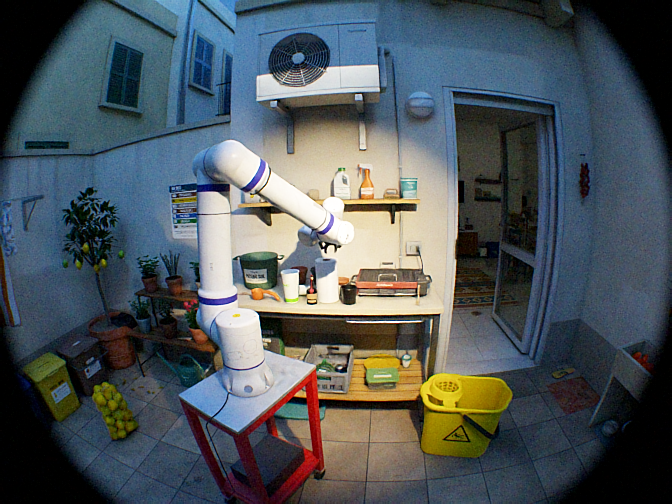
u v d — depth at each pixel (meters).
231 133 2.108
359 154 2.031
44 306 1.687
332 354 2.215
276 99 1.689
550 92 1.739
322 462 1.318
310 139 2.051
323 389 1.850
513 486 1.039
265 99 1.685
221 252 1.084
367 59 1.572
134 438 1.423
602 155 1.650
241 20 1.926
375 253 2.140
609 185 1.610
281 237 2.202
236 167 0.943
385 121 1.968
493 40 1.730
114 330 2.109
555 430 1.347
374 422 1.815
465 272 5.008
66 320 1.939
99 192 2.361
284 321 2.321
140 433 1.489
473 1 1.649
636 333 1.219
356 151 2.030
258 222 2.203
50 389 1.272
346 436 1.693
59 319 1.851
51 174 1.779
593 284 1.854
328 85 1.629
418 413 1.860
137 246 2.391
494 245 5.796
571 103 1.720
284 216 2.171
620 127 1.350
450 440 1.378
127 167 2.270
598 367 1.601
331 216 1.273
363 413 1.917
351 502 1.157
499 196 5.874
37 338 1.538
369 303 1.707
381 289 1.771
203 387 1.019
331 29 1.556
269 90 1.672
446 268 2.103
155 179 2.252
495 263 5.439
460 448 1.364
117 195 2.334
